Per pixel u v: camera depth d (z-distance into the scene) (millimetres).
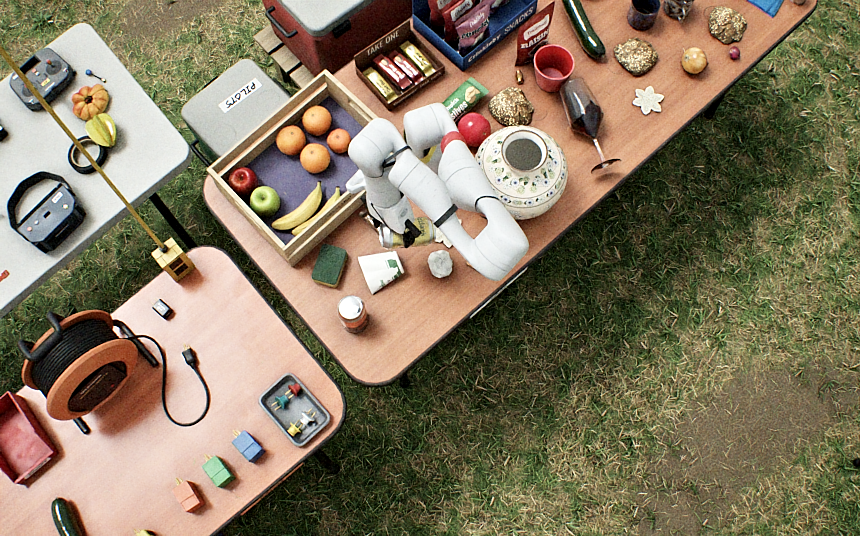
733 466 2684
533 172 1983
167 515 1963
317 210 2196
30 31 3299
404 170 1644
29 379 1879
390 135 1657
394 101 2267
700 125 3087
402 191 1668
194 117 2803
